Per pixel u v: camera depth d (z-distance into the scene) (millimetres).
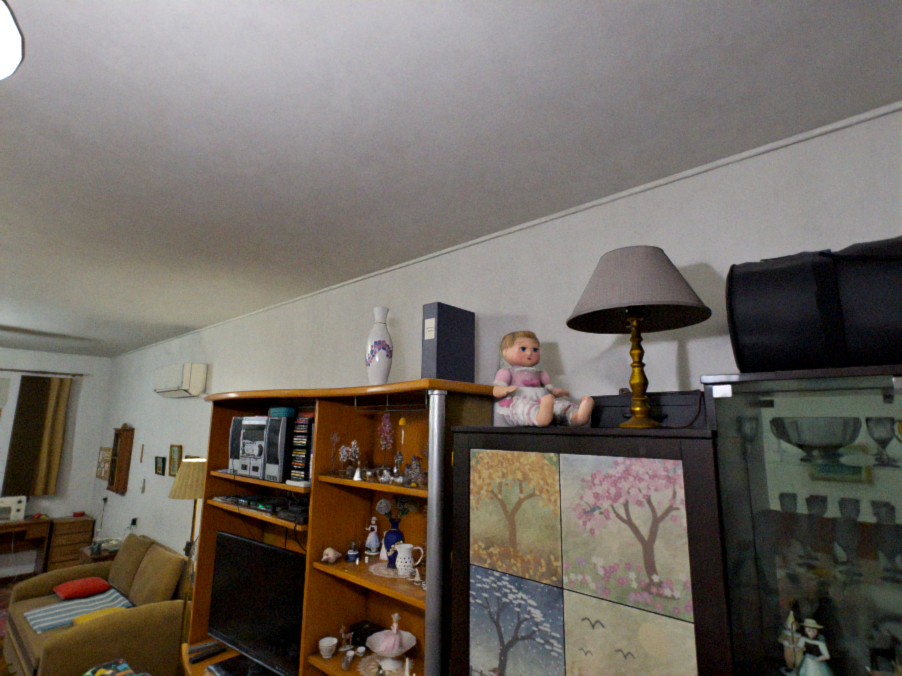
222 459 2929
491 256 2139
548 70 1152
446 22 1018
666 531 1136
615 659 1174
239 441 2664
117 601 3784
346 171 1624
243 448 2604
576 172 1612
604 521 1240
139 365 5574
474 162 1558
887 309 939
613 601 1197
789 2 960
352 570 2002
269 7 986
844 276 993
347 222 2035
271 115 1333
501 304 2062
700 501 1090
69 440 6077
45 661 2881
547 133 1399
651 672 1116
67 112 1330
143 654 3252
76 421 6152
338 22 1021
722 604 1034
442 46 1082
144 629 3271
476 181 1680
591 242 1810
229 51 1105
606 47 1080
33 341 5215
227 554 2639
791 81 1178
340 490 2277
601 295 1209
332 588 2188
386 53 1105
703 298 1514
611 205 1775
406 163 1569
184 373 4018
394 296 2564
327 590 2167
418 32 1045
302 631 2073
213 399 2608
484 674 1419
